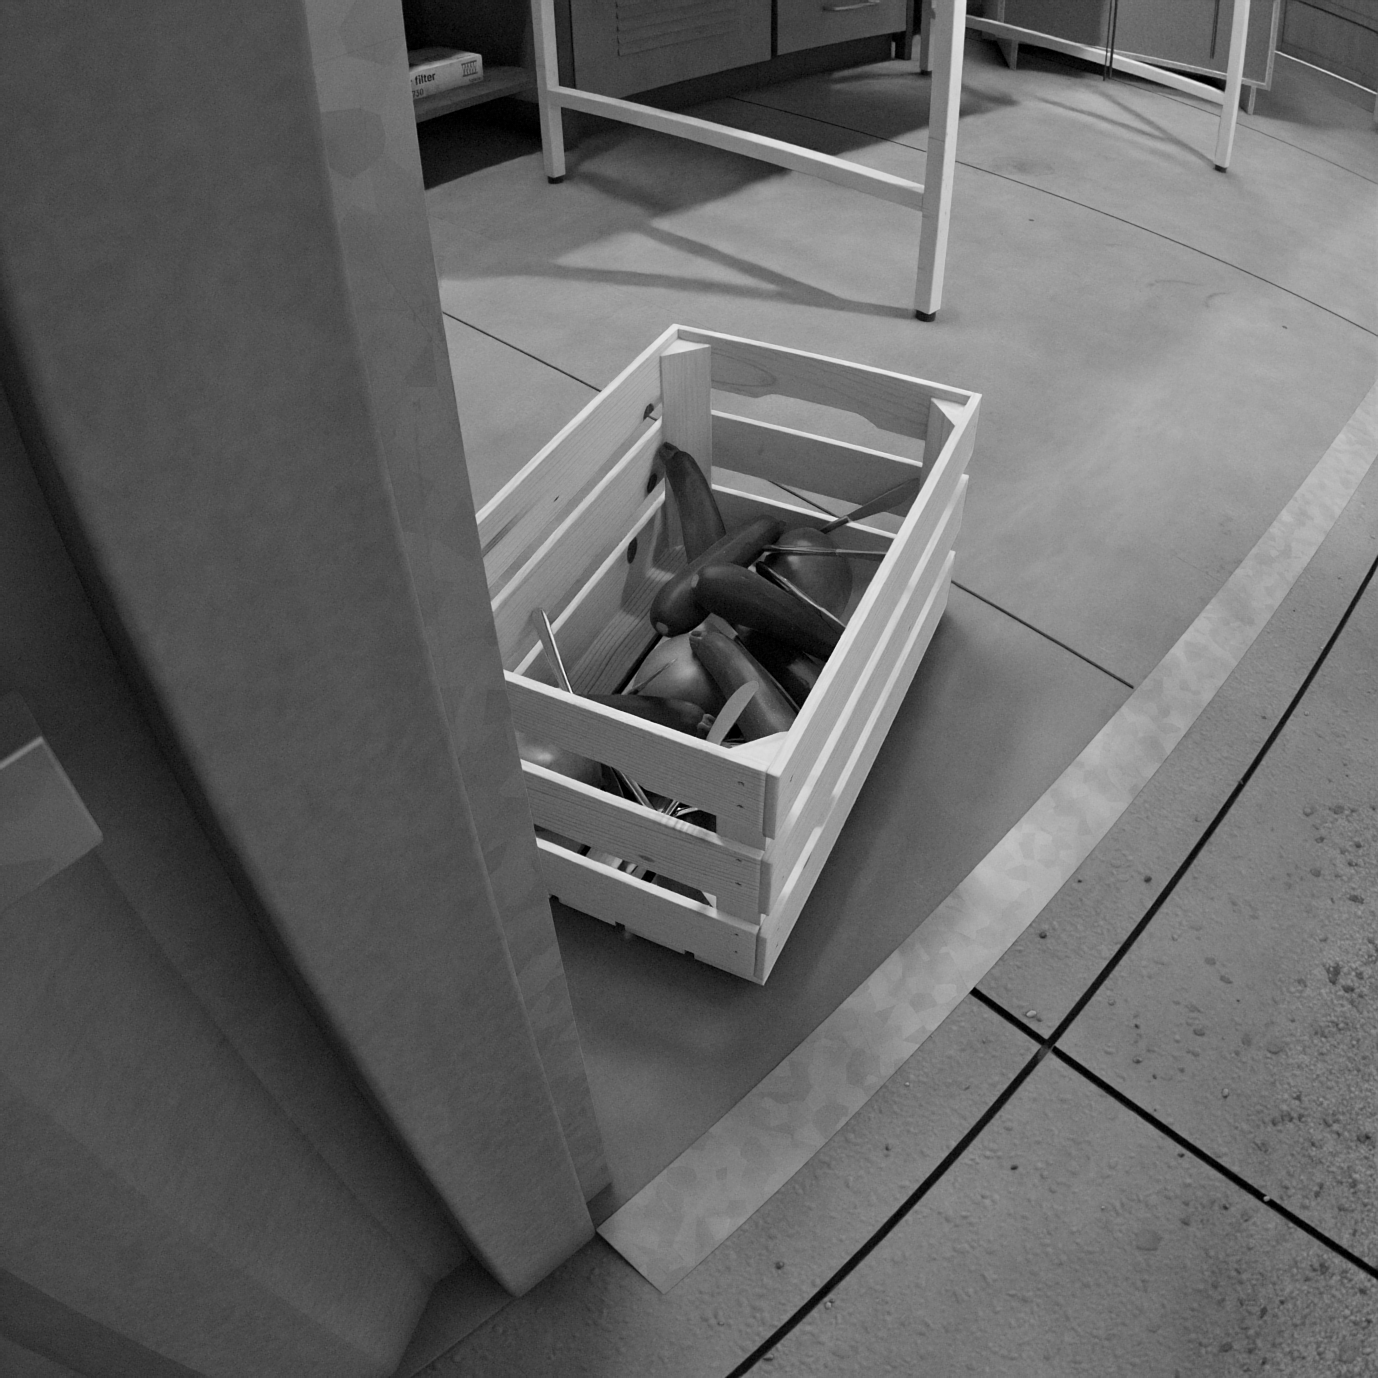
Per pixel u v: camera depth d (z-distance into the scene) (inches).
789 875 31.99
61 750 11.54
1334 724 41.47
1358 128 115.10
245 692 10.92
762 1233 28.71
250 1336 18.70
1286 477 53.92
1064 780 39.88
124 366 8.19
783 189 82.08
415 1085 17.37
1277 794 39.07
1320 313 69.23
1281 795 39.02
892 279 69.93
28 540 10.05
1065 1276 26.96
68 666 11.13
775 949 33.84
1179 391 60.02
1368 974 32.97
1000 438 56.16
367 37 8.93
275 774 11.79
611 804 30.92
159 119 7.23
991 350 63.00
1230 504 52.09
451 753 13.89
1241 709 42.32
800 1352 26.03
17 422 9.17
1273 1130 29.38
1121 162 90.35
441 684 14.40
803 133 92.79
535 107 91.80
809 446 43.91
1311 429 57.54
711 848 30.10
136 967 13.67
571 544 40.46
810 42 102.98
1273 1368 23.40
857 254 72.84
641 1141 30.74
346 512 10.76
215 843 13.32
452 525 13.12
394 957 15.15
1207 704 42.59
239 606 10.35
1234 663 44.18
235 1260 16.95
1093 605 46.78
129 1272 14.73
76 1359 16.40
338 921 13.85
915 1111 31.23
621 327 65.47
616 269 71.59
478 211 80.59
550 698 28.90
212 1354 17.98
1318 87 131.20
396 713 12.76
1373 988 32.53
